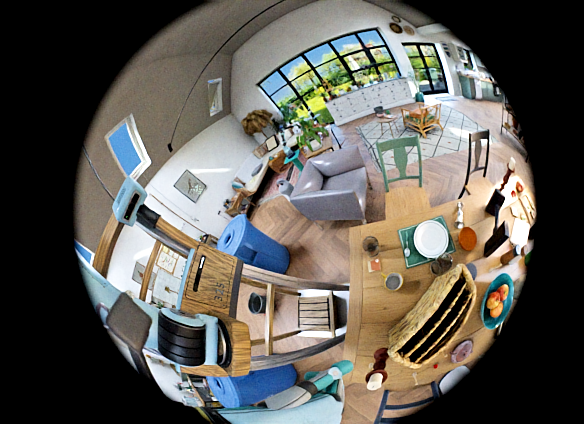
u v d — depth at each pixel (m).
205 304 0.261
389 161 1.770
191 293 0.245
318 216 1.460
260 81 2.870
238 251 1.184
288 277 0.611
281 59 2.146
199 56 0.902
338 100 2.976
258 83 2.946
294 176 3.154
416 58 3.508
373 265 0.560
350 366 0.069
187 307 0.212
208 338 0.157
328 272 1.419
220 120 3.250
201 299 0.259
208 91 2.136
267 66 2.328
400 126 2.042
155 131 1.167
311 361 0.800
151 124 0.981
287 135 3.860
